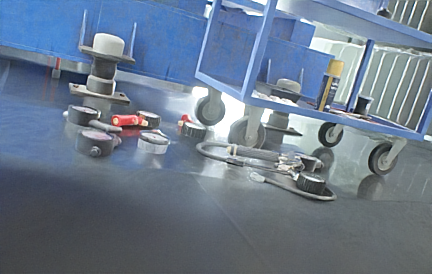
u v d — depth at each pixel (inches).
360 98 66.90
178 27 69.96
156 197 32.99
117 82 82.10
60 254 22.30
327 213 40.18
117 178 34.62
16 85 56.97
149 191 33.78
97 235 25.15
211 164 45.59
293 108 51.70
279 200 40.11
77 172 33.60
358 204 45.80
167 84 98.74
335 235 35.30
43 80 64.99
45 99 53.77
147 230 27.41
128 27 67.04
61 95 58.37
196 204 33.77
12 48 88.43
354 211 43.02
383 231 39.48
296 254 29.84
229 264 26.00
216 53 73.79
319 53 81.49
